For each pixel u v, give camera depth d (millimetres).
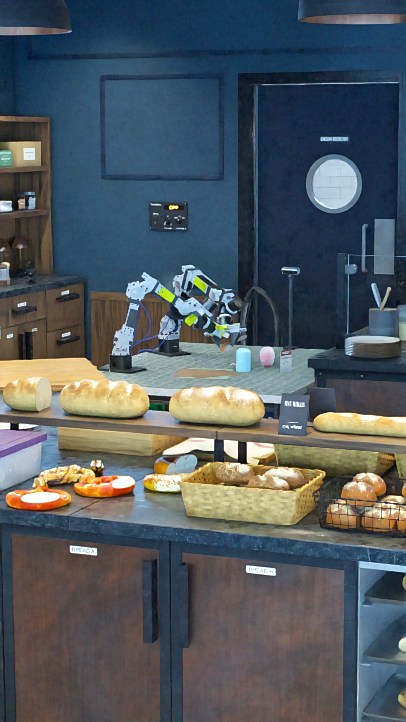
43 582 3714
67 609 3699
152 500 3770
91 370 5807
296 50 8707
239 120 8902
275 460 4220
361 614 3447
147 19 9037
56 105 9351
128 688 3666
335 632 3436
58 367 5884
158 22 9013
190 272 7279
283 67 8758
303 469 3727
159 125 9107
